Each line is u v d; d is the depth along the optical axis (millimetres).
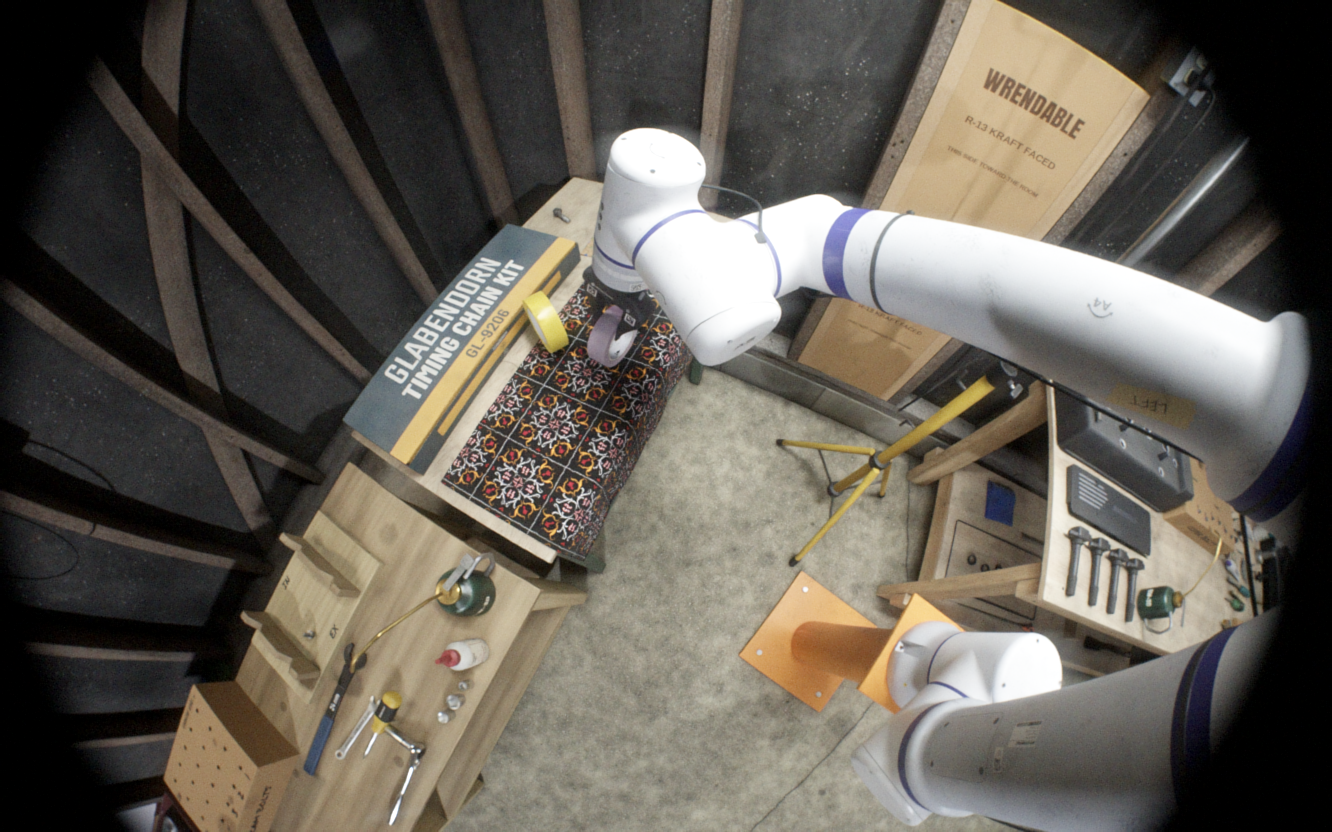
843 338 1190
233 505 928
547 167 1216
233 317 772
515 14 738
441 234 1396
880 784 371
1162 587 456
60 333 311
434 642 589
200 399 732
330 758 473
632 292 560
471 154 1277
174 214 501
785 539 1394
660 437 1567
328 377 1179
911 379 1175
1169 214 219
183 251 560
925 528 1389
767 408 1617
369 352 1318
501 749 1077
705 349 377
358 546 638
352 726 508
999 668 390
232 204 641
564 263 830
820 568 1345
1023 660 384
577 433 709
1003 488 1205
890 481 1476
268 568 1038
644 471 1510
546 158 1181
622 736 1111
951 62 442
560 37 707
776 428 1579
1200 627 435
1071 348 181
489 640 595
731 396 1640
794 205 404
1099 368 167
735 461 1523
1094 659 895
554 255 821
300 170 770
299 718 499
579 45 771
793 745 1078
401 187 1119
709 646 1243
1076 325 174
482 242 1636
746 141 870
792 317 1343
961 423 1291
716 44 617
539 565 1362
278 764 411
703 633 1262
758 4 563
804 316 1300
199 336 680
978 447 1093
